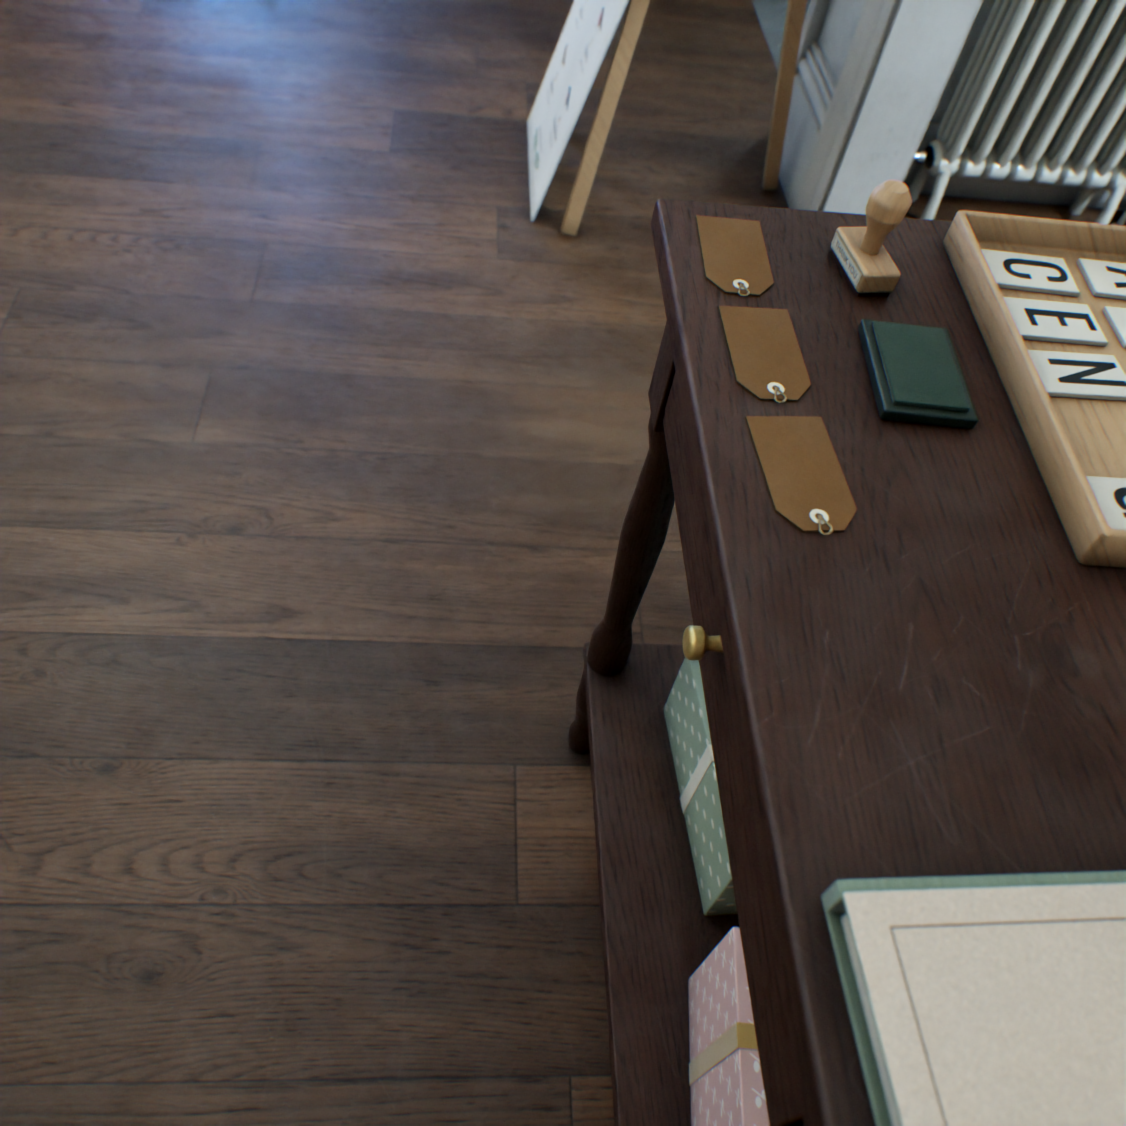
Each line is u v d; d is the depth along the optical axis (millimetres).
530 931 1167
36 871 1148
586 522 1572
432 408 1695
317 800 1238
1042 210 2332
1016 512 556
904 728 459
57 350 1684
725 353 616
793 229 711
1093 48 1919
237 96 2260
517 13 2683
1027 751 459
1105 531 516
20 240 1856
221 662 1344
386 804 1244
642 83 2510
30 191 1954
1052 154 2135
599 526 1570
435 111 2313
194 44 2388
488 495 1585
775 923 410
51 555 1423
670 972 942
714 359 611
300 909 1153
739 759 558
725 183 2253
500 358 1795
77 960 1093
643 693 1131
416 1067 1064
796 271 679
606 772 1064
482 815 1249
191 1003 1079
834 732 454
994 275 684
